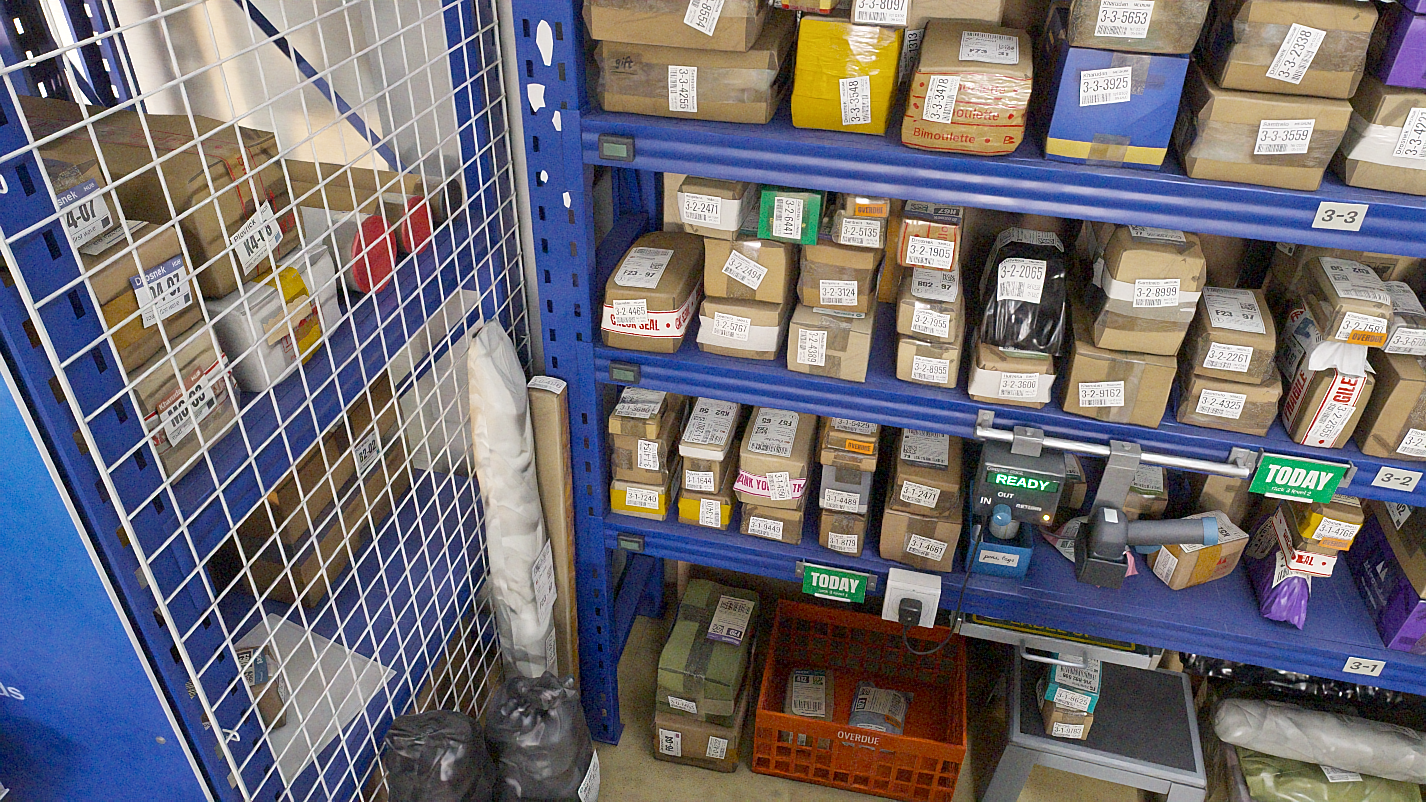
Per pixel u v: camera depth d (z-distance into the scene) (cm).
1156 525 133.4
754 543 164.9
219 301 99.8
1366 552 158.4
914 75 117.1
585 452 159.9
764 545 164.6
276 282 96.0
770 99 125.1
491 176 142.4
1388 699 181.5
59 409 73.7
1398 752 168.2
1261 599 154.2
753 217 141.6
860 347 138.5
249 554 146.0
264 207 101.1
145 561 83.7
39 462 73.6
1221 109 110.8
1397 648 148.8
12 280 81.4
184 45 187.2
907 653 226.0
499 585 154.6
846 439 148.7
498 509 147.4
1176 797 178.9
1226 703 176.3
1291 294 145.4
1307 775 173.7
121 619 83.6
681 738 194.6
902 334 139.5
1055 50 118.5
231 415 98.9
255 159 100.0
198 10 182.3
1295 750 171.4
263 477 100.4
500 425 140.3
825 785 197.1
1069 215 120.0
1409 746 168.6
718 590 204.3
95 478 78.1
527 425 146.1
